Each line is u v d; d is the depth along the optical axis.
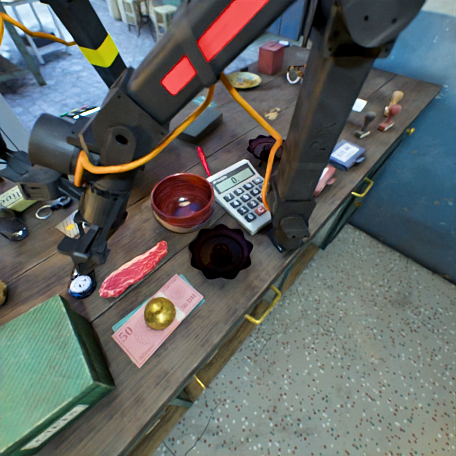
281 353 1.137
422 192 1.197
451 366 1.115
